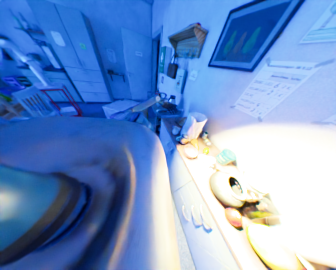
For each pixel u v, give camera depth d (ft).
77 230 0.186
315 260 0.863
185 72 3.286
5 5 4.069
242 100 1.808
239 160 2.046
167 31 4.477
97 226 0.197
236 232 1.165
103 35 6.271
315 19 0.934
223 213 1.311
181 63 3.719
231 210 1.227
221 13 1.901
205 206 1.477
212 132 2.694
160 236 0.208
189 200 2.033
